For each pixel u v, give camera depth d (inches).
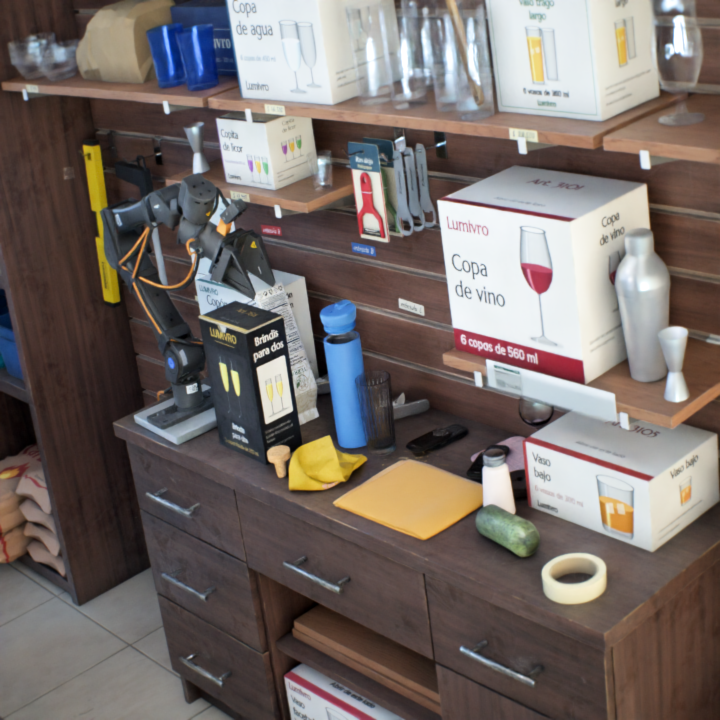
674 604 87.02
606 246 86.68
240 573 114.09
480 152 101.32
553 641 86.08
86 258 145.38
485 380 93.79
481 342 93.76
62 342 144.99
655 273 83.57
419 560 93.34
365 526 98.10
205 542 117.29
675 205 88.97
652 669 86.54
